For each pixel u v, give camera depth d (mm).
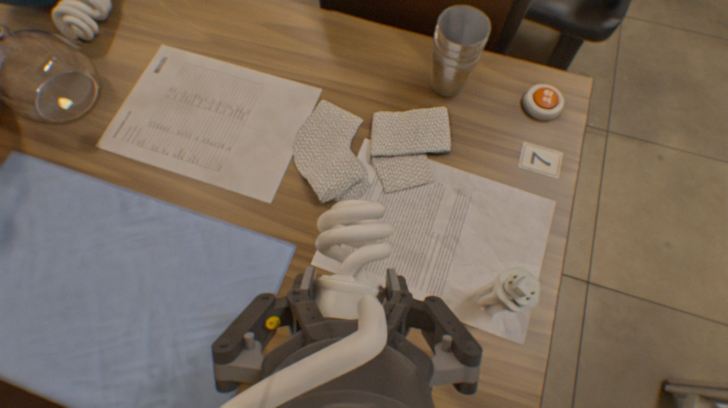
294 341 188
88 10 606
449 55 506
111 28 651
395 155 557
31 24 655
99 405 449
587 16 1037
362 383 125
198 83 609
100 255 513
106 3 635
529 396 451
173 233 523
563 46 1132
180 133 578
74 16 627
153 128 581
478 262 506
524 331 476
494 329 477
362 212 257
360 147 568
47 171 558
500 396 451
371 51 629
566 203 534
